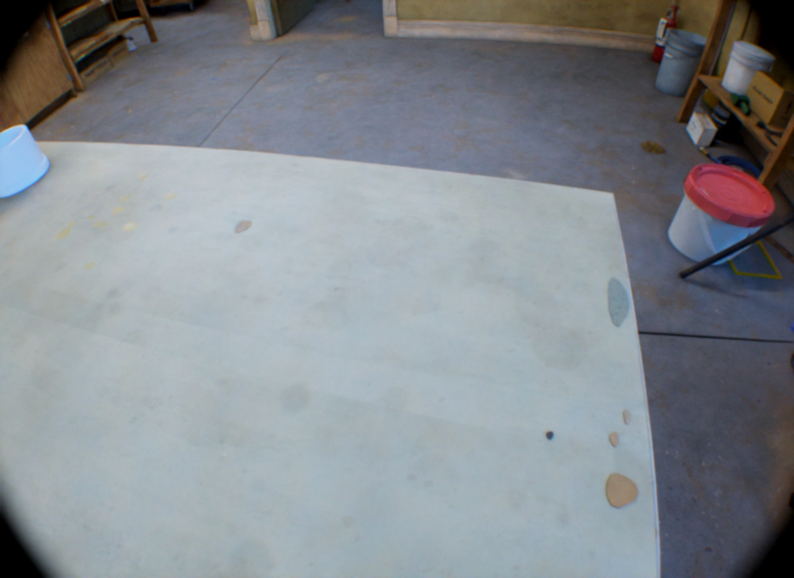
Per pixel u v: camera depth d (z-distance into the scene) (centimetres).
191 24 396.4
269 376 20.8
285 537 15.8
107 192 33.0
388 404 19.6
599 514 15.9
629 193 171.0
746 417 102.3
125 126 234.4
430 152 196.1
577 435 18.3
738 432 99.7
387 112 226.4
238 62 297.3
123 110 252.0
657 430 102.2
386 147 200.5
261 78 270.7
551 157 190.8
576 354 21.1
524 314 23.0
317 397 20.0
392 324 22.8
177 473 17.5
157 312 23.9
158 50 340.6
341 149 200.7
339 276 25.4
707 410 104.7
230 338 22.5
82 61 313.3
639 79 258.6
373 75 264.5
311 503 16.7
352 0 419.7
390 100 236.9
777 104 149.0
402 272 25.5
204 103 248.0
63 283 25.8
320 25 354.7
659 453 98.1
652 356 117.2
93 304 24.5
